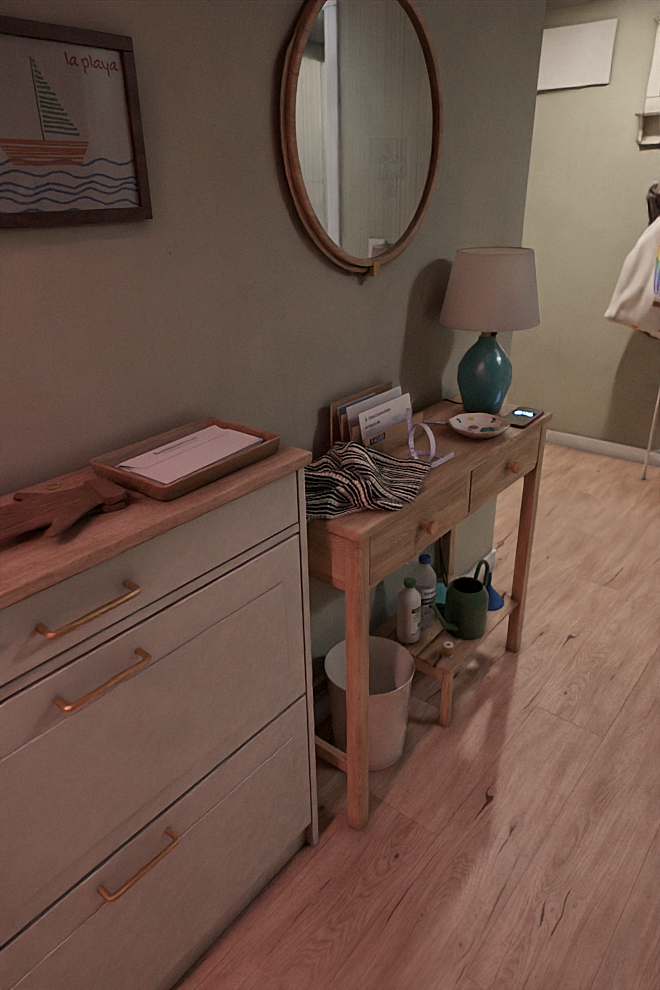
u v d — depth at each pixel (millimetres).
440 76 1606
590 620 2325
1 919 918
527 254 1651
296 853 1550
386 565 1377
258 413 1415
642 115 2987
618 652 2169
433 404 1977
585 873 1496
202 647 1088
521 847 1554
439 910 1427
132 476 1008
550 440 3833
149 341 1161
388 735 1704
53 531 867
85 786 971
